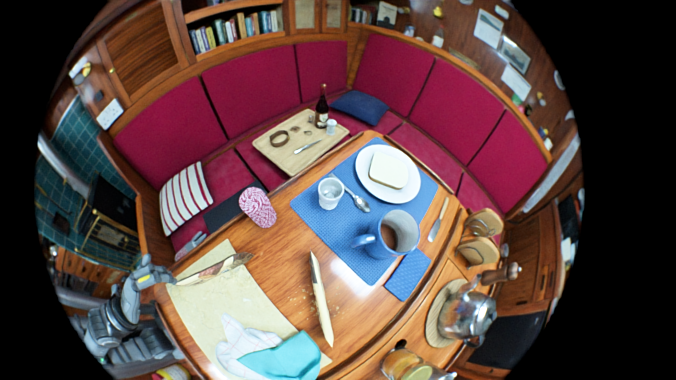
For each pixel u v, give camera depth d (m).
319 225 0.329
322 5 0.557
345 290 0.260
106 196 0.305
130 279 0.095
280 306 0.245
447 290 0.220
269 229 0.328
